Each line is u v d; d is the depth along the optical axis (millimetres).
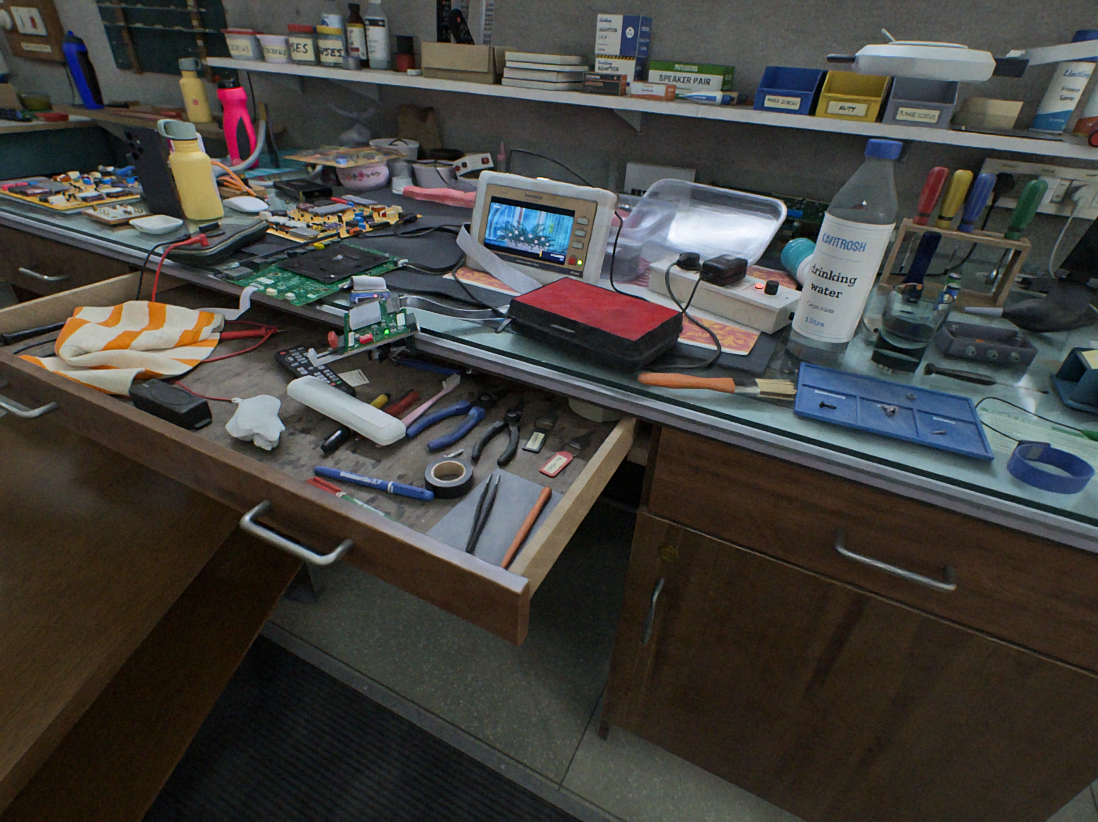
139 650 1038
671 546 766
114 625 767
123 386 734
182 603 1127
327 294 859
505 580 474
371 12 1598
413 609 1340
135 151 1097
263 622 1104
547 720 1138
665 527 755
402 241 1101
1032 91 1086
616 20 1243
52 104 2424
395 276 939
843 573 668
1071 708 619
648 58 1348
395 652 1244
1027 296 1086
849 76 1154
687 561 766
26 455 1050
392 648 1252
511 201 936
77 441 1093
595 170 1530
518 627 488
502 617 491
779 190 1357
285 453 671
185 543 895
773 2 1195
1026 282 1059
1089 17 1009
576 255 904
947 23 1094
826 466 604
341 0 1620
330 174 1545
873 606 669
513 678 1209
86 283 1128
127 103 2050
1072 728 630
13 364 717
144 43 2020
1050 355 859
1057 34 1036
